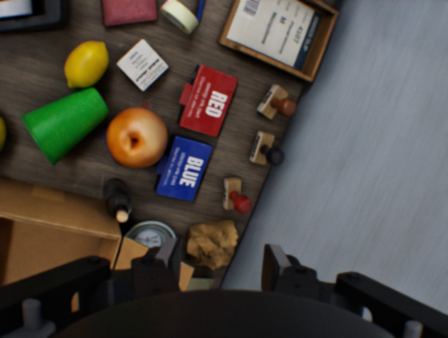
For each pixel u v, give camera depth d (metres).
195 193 0.651
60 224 0.464
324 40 0.600
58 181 0.556
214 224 0.670
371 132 0.518
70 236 0.590
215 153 0.638
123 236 0.606
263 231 0.697
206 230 0.657
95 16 0.494
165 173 0.595
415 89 0.461
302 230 0.603
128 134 0.499
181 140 0.585
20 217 0.440
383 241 0.457
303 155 0.646
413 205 0.429
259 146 0.638
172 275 0.105
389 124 0.491
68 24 0.484
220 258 0.643
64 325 0.102
